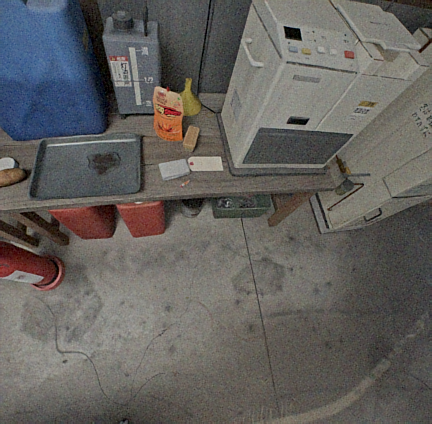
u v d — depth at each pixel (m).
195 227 1.201
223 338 1.016
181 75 0.820
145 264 1.089
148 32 0.531
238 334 1.032
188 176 0.728
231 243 1.200
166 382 0.908
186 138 0.733
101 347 0.919
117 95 0.671
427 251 1.411
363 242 1.344
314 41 0.407
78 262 1.037
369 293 1.218
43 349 0.874
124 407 0.845
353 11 0.458
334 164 1.169
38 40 0.432
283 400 0.945
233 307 1.078
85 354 0.896
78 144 0.708
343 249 1.299
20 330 0.884
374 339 1.118
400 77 0.457
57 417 0.796
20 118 0.595
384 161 0.869
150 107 0.736
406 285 1.280
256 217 1.281
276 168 0.796
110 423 0.816
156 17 0.613
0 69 0.469
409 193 0.840
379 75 0.443
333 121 0.573
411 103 0.737
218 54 0.756
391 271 1.299
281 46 0.392
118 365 0.903
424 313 1.226
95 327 0.945
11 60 0.457
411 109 0.739
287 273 1.186
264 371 0.984
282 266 1.196
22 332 0.883
